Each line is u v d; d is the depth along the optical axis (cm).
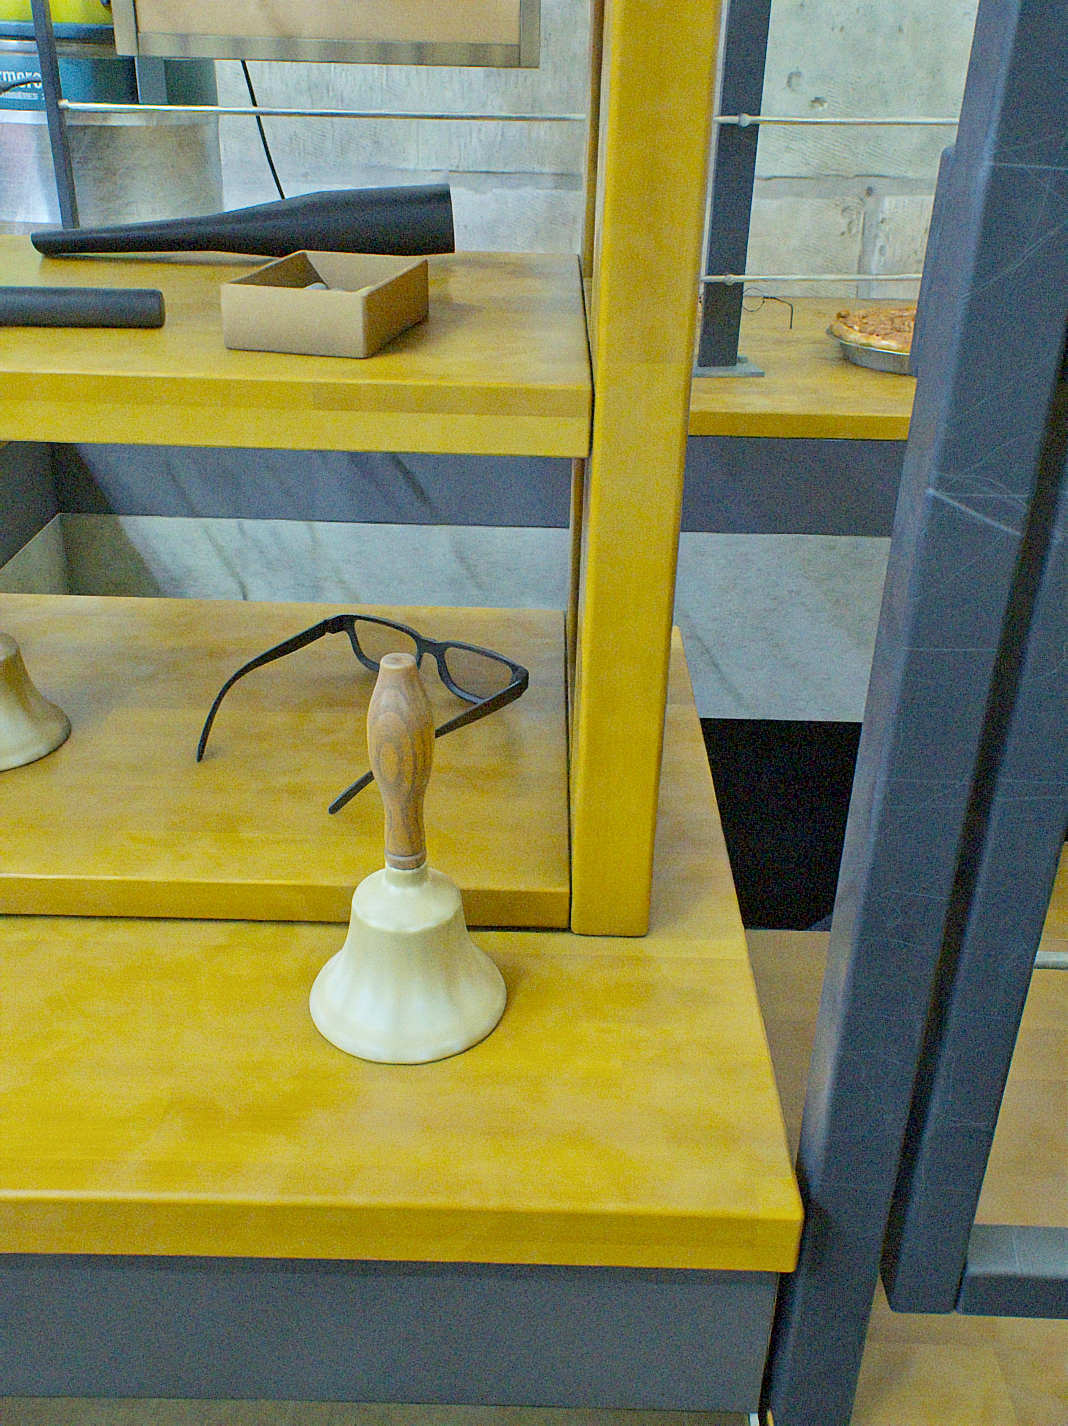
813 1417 53.7
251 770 68.2
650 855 58.4
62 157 138.6
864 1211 48.6
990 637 38.2
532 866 61.0
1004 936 43.2
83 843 61.9
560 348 54.8
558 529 152.8
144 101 146.6
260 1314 52.9
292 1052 53.3
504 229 207.3
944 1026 45.3
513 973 58.0
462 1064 52.9
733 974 58.4
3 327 55.3
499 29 143.2
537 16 142.9
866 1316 51.1
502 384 49.3
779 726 246.5
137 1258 51.6
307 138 202.1
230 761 69.0
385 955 52.6
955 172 34.6
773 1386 54.7
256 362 51.1
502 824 64.2
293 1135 49.3
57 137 137.7
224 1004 55.8
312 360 51.7
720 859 66.5
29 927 60.2
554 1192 47.2
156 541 154.1
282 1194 46.9
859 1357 52.1
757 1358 53.7
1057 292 33.8
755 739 248.0
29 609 86.0
